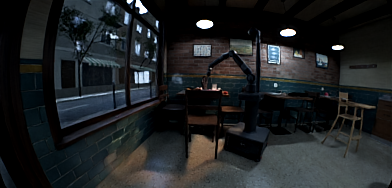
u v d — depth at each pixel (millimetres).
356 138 688
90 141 696
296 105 2226
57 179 339
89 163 642
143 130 1593
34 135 266
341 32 1603
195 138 1810
